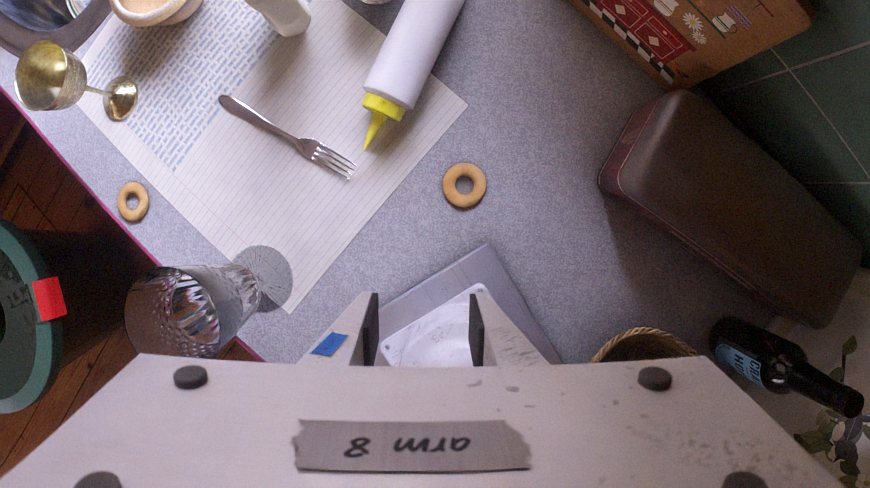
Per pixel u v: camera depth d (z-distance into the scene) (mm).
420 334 454
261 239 525
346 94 512
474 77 512
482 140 518
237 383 77
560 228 526
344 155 518
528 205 524
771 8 298
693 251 501
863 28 269
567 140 518
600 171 511
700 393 74
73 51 503
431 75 510
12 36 500
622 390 77
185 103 511
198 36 504
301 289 530
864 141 351
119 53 505
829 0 274
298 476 56
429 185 522
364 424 67
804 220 415
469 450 62
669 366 84
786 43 347
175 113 512
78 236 1141
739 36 350
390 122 515
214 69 508
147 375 76
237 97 511
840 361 446
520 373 83
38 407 1396
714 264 490
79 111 511
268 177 519
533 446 63
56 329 864
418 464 59
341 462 59
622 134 504
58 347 873
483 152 519
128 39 503
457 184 522
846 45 292
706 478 53
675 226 440
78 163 517
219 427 64
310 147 514
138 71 507
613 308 534
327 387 78
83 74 399
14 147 1278
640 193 420
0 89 507
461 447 63
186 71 508
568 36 507
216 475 54
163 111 512
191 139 515
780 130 459
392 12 505
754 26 327
